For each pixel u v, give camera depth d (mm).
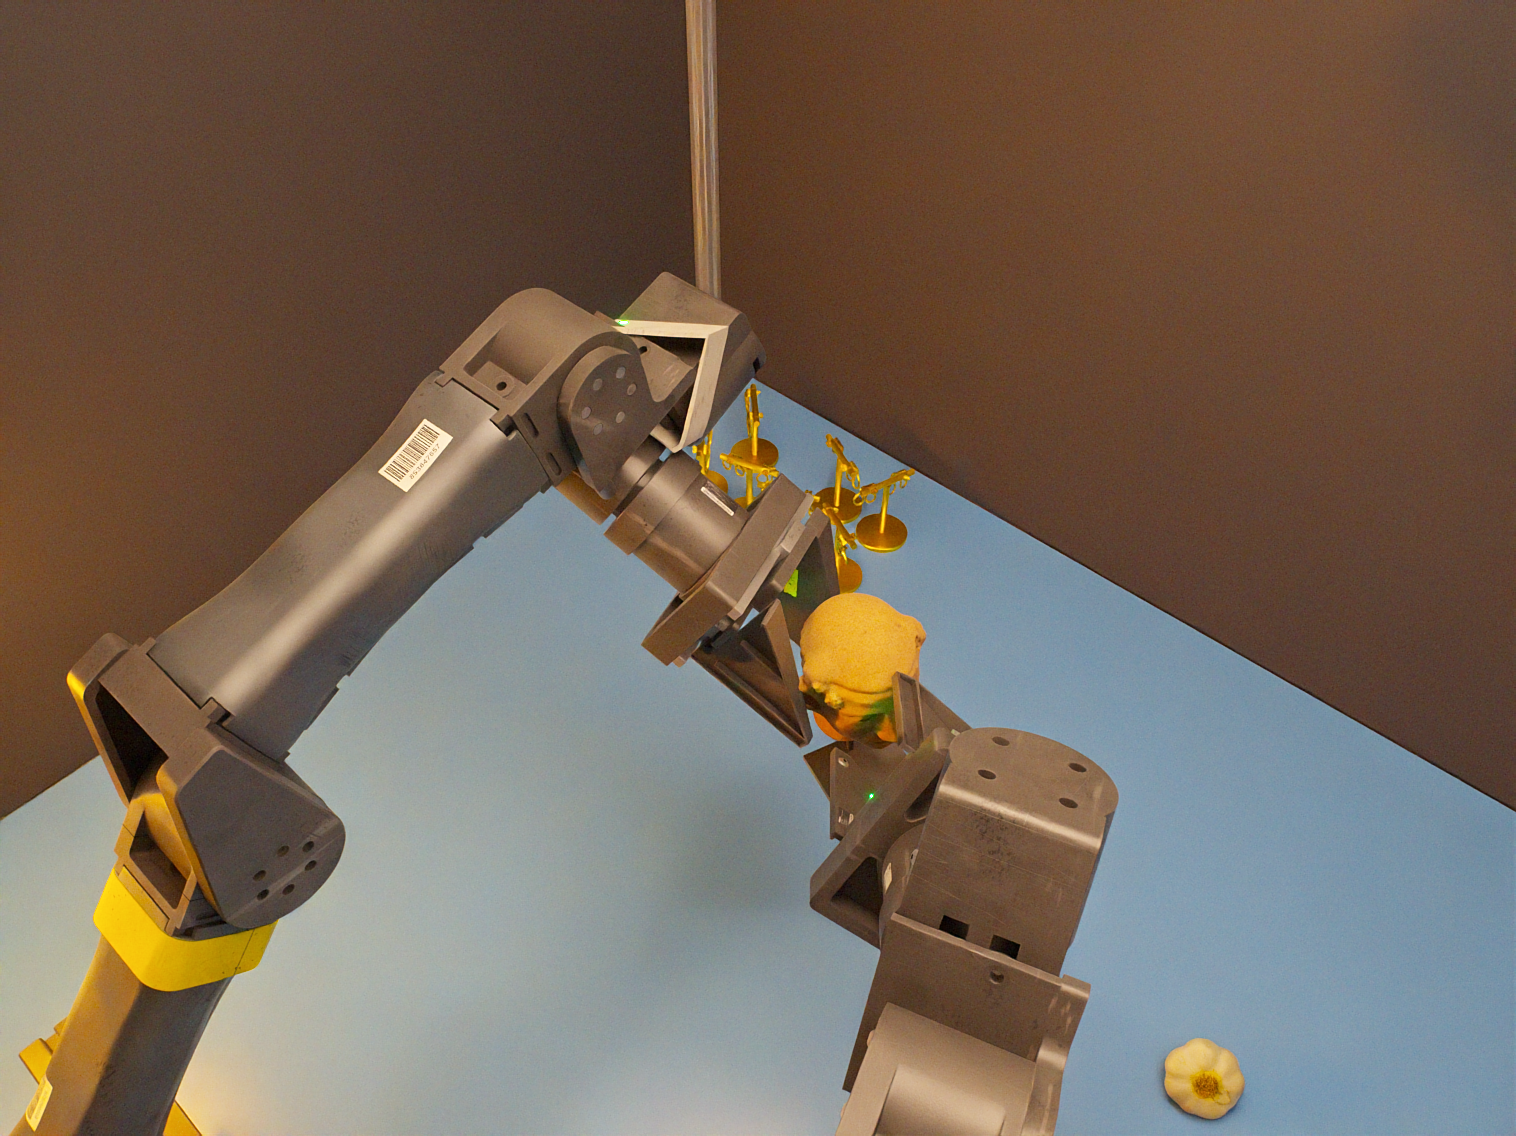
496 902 908
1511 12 670
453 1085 817
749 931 893
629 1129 798
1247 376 911
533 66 975
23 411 803
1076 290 974
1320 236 813
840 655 617
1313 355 865
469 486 518
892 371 1175
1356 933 892
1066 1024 391
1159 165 865
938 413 1164
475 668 1058
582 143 1058
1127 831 950
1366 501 901
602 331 532
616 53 1035
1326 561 955
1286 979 869
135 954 533
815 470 1232
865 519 1177
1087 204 923
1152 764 992
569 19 979
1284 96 779
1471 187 733
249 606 499
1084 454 1066
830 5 983
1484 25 682
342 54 846
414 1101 810
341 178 895
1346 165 776
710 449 1253
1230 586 1036
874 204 1071
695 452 1250
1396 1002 857
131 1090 555
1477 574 872
